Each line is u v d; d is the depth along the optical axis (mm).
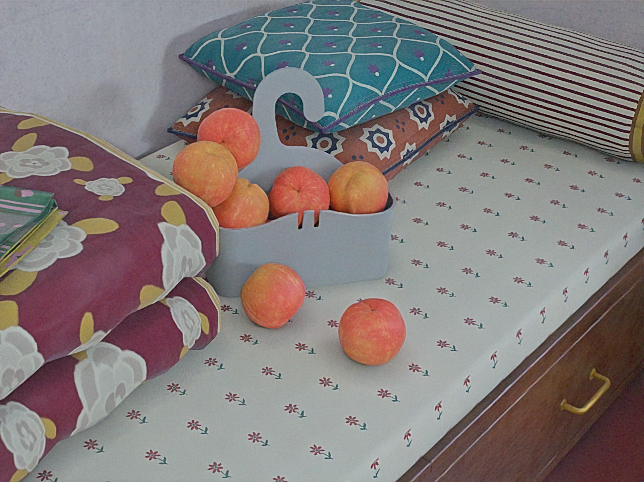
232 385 1319
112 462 1202
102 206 1246
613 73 1781
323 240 1460
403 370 1363
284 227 1432
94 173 1326
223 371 1342
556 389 1647
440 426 1338
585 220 1691
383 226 1477
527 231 1653
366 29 1773
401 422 1285
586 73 1801
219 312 1336
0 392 1065
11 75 1598
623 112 1766
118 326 1251
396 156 1716
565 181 1788
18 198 1208
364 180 1470
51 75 1658
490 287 1525
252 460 1217
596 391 1822
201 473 1195
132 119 1830
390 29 1772
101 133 1784
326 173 1532
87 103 1737
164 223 1239
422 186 1757
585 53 1818
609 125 1789
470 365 1382
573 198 1744
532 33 1877
